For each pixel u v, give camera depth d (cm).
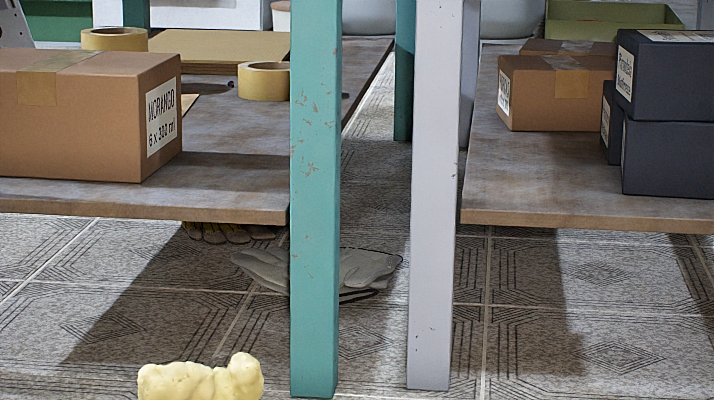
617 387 149.0
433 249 142.7
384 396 145.9
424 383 147.0
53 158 151.0
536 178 155.6
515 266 193.1
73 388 146.5
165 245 201.1
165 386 107.6
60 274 186.4
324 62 134.7
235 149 168.7
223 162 161.5
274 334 164.2
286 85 202.4
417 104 138.7
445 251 142.6
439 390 147.0
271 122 186.2
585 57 192.1
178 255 196.1
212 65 225.3
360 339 162.9
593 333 166.0
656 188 147.3
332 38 133.9
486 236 208.4
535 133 181.3
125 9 276.9
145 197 144.4
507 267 192.6
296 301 141.9
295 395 144.9
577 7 252.1
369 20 396.6
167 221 214.3
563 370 153.8
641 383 150.2
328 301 141.5
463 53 266.8
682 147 145.6
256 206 141.4
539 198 146.4
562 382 150.3
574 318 171.4
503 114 188.3
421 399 145.3
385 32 402.5
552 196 147.3
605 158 166.6
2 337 161.6
